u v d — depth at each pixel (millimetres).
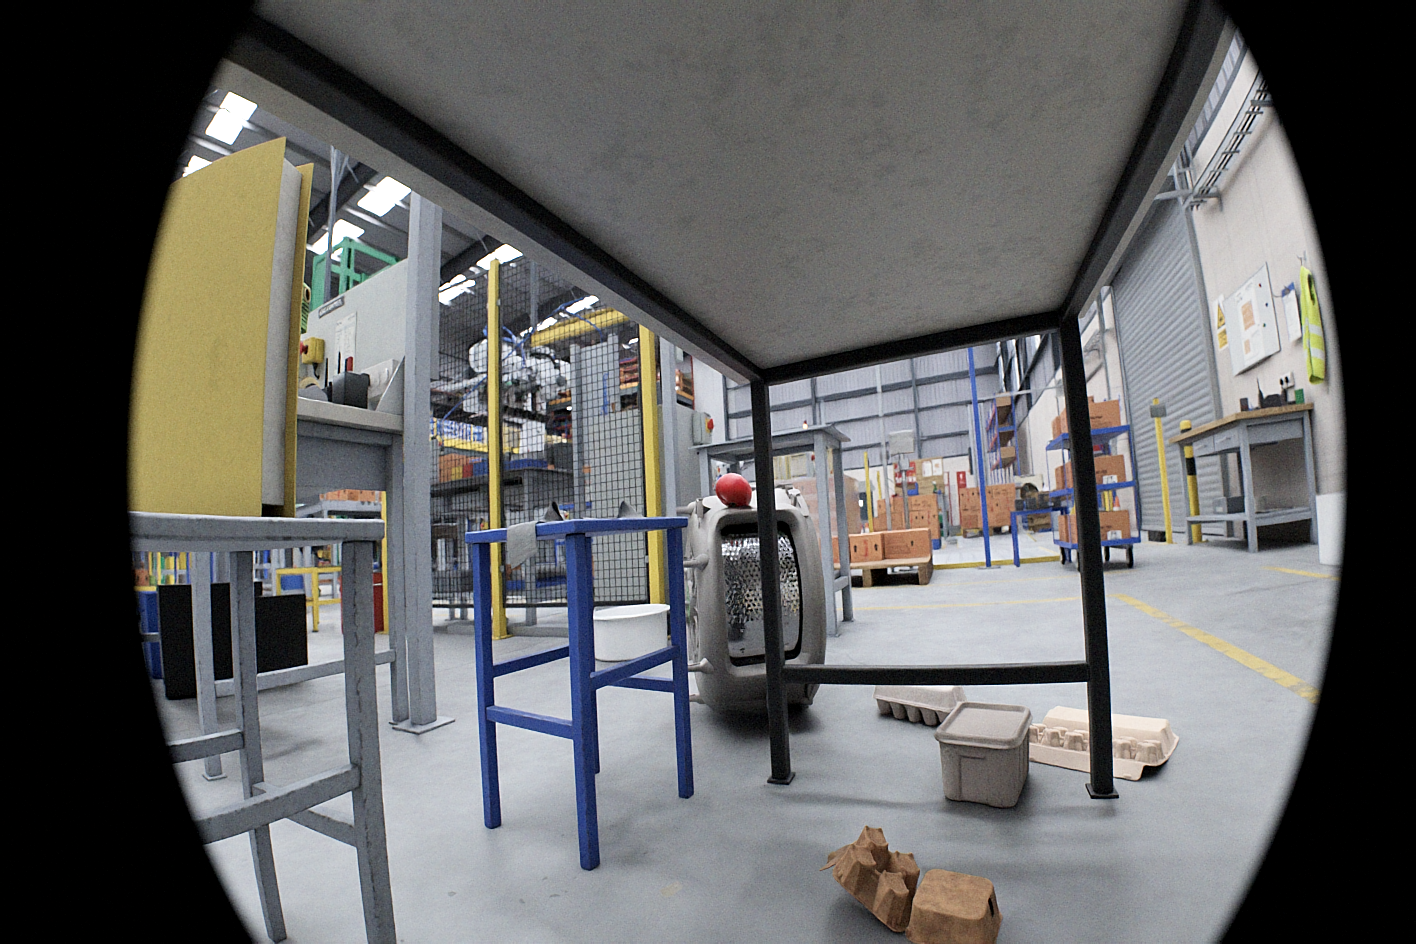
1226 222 4455
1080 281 781
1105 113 458
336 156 7055
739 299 820
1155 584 2945
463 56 361
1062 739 1058
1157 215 5997
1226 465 4980
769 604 1139
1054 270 789
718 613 1323
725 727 1470
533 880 810
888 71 415
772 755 1119
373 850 521
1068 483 4125
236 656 621
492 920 710
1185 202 4821
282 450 502
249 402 463
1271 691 1114
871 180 557
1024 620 2479
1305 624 1537
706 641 1368
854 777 1101
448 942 659
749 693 1419
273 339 492
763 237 653
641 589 3050
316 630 3938
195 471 455
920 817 914
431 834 950
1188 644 1670
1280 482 3950
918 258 734
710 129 468
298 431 1410
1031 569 4550
